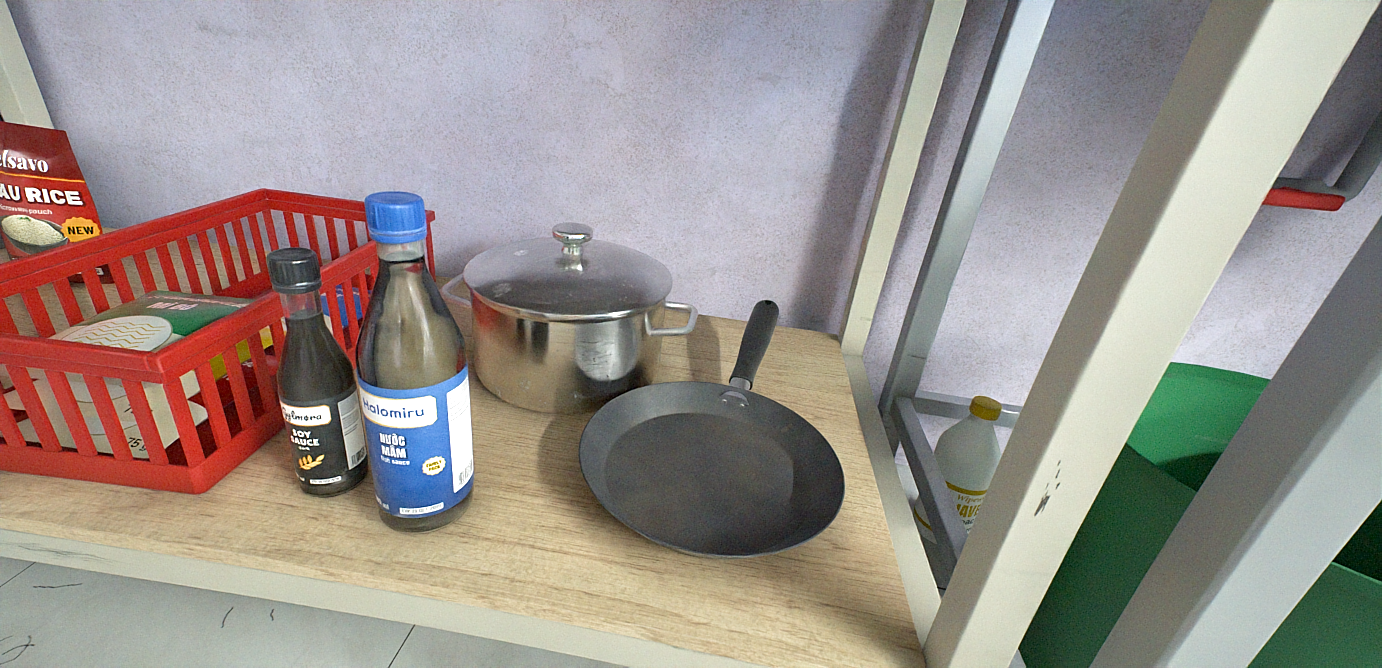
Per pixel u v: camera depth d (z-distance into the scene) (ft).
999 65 1.953
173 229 2.030
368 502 1.485
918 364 2.442
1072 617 1.638
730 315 2.773
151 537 1.357
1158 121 0.792
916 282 2.384
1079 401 0.883
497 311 1.754
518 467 1.637
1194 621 0.926
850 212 2.485
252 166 2.821
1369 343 0.739
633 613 1.268
